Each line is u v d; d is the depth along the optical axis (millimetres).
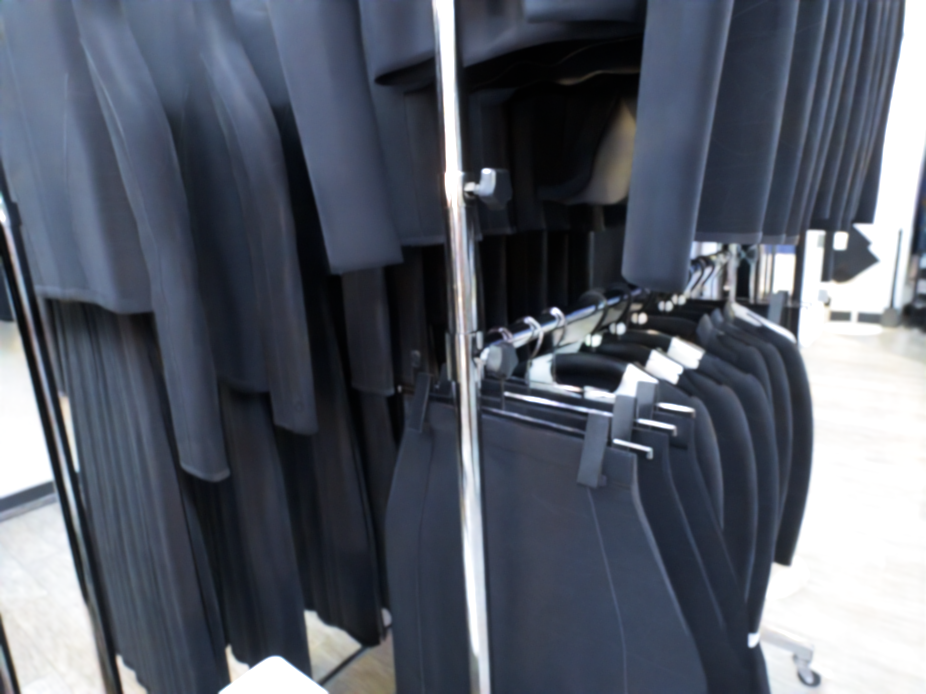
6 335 2342
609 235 5382
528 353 1455
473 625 670
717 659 630
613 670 638
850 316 4856
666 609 583
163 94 811
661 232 465
